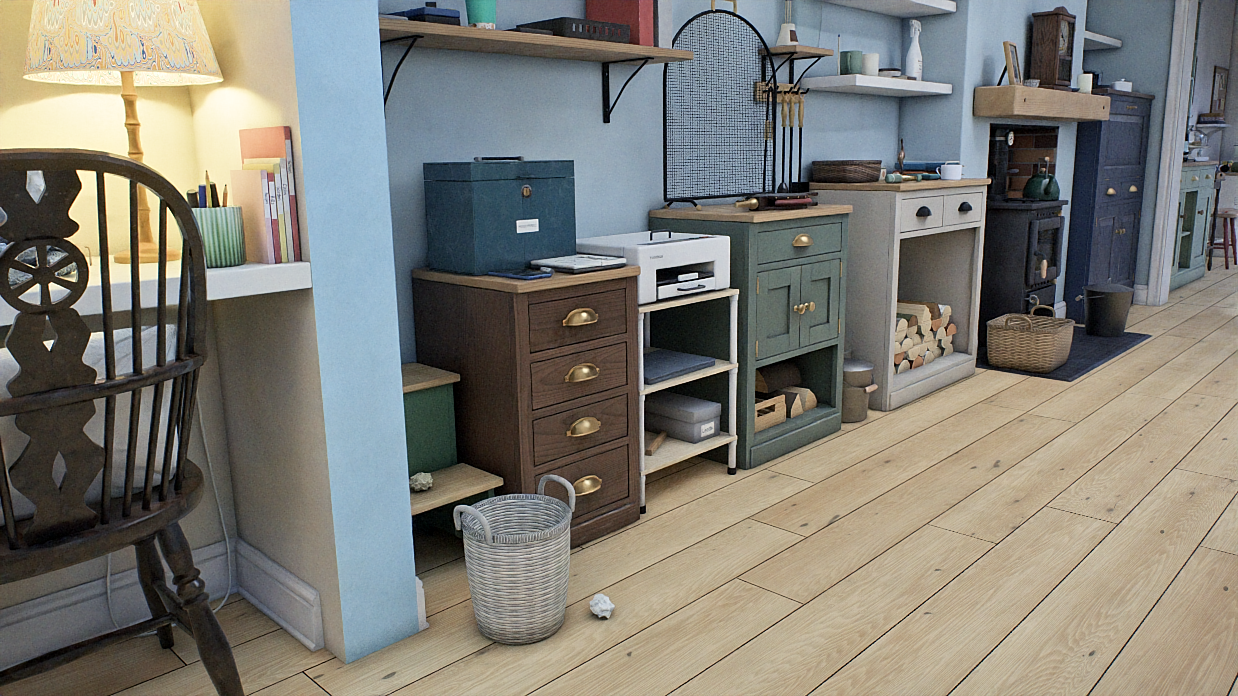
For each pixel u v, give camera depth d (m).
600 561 2.189
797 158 3.498
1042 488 2.606
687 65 2.966
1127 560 2.138
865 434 3.136
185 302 1.326
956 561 2.153
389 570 1.799
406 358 2.332
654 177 2.922
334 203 1.610
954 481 2.675
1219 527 2.311
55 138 1.696
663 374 2.486
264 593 1.953
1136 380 3.797
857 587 2.034
